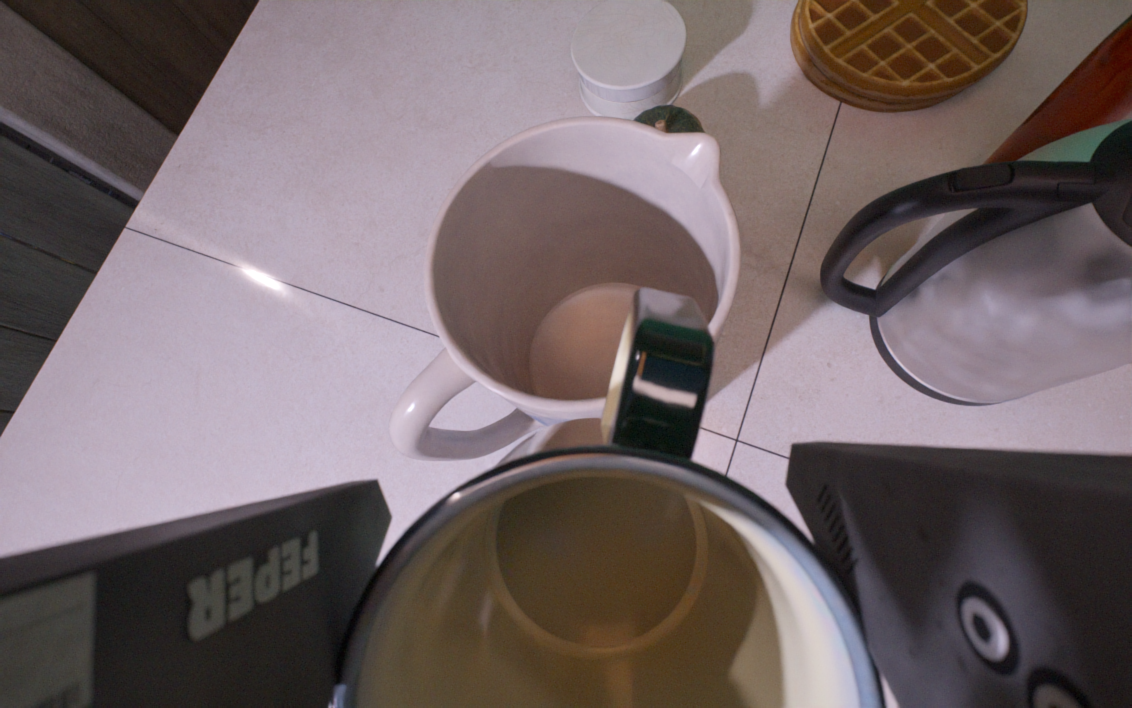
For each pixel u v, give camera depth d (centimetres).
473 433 36.8
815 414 42.3
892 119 47.9
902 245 44.8
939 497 5.9
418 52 59.0
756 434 42.6
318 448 48.4
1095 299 25.5
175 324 54.6
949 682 6.0
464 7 59.7
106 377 54.2
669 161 27.1
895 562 6.9
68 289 72.4
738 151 49.5
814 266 45.5
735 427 43.0
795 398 42.9
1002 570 5.1
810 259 45.7
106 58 67.3
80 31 64.1
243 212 57.0
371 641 8.5
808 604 8.6
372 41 60.6
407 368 49.1
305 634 7.5
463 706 11.7
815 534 9.4
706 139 25.6
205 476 49.5
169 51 73.7
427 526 8.3
